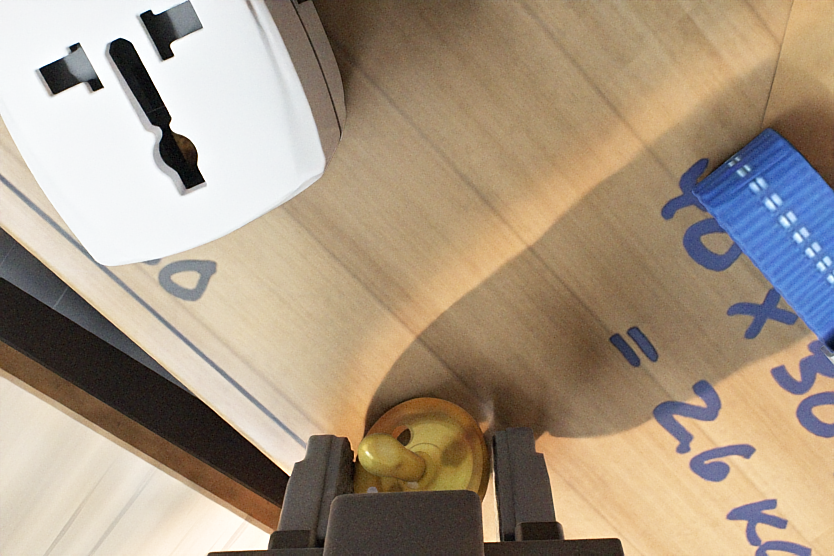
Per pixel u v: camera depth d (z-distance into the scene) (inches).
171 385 14.14
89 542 12.78
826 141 10.05
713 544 11.94
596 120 9.95
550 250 10.47
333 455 10.17
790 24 9.60
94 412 12.37
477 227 10.36
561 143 10.04
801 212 9.12
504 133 9.99
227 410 11.14
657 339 10.89
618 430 11.32
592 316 10.77
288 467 11.44
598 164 10.13
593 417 11.25
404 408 10.86
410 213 10.29
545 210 10.30
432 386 11.07
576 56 9.71
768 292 10.68
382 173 10.13
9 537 12.73
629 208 10.31
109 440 12.21
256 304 10.66
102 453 12.28
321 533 9.10
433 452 10.54
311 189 10.18
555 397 11.14
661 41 9.67
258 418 11.19
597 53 9.70
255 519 12.75
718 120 9.97
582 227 10.38
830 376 11.08
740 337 10.90
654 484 11.60
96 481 12.44
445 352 10.91
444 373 11.01
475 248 10.45
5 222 10.26
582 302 10.71
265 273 10.52
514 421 11.25
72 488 12.47
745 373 11.07
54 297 38.03
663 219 10.36
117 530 12.72
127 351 38.95
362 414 11.19
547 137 10.01
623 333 10.85
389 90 9.81
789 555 12.02
